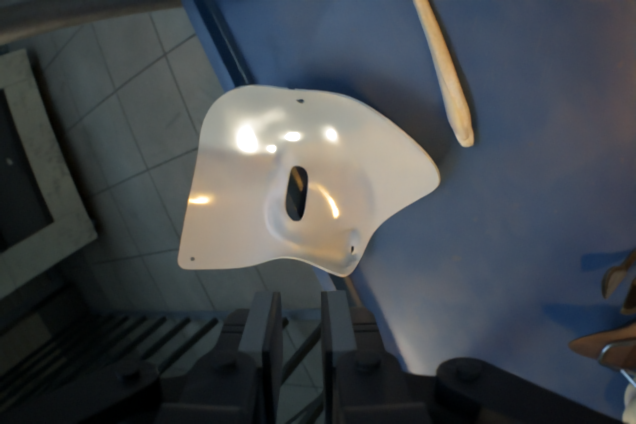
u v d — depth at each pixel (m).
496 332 0.300
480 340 0.310
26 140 1.520
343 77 0.276
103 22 1.282
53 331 2.092
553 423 0.058
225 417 0.058
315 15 0.265
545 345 0.283
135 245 1.721
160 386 0.077
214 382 0.075
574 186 0.231
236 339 0.102
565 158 0.227
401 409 0.060
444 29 0.231
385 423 0.056
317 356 1.448
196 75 1.186
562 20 0.194
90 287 2.161
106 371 0.076
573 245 0.245
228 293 1.534
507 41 0.216
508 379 0.072
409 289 0.323
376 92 0.270
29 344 1.961
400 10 0.238
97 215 1.789
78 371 1.560
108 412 0.065
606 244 0.233
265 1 0.277
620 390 0.262
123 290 1.954
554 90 0.214
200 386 0.074
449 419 0.073
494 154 0.249
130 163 1.507
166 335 1.584
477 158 0.256
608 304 0.246
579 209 0.234
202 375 0.078
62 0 0.217
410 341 0.344
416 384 0.082
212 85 1.173
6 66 1.442
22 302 2.119
